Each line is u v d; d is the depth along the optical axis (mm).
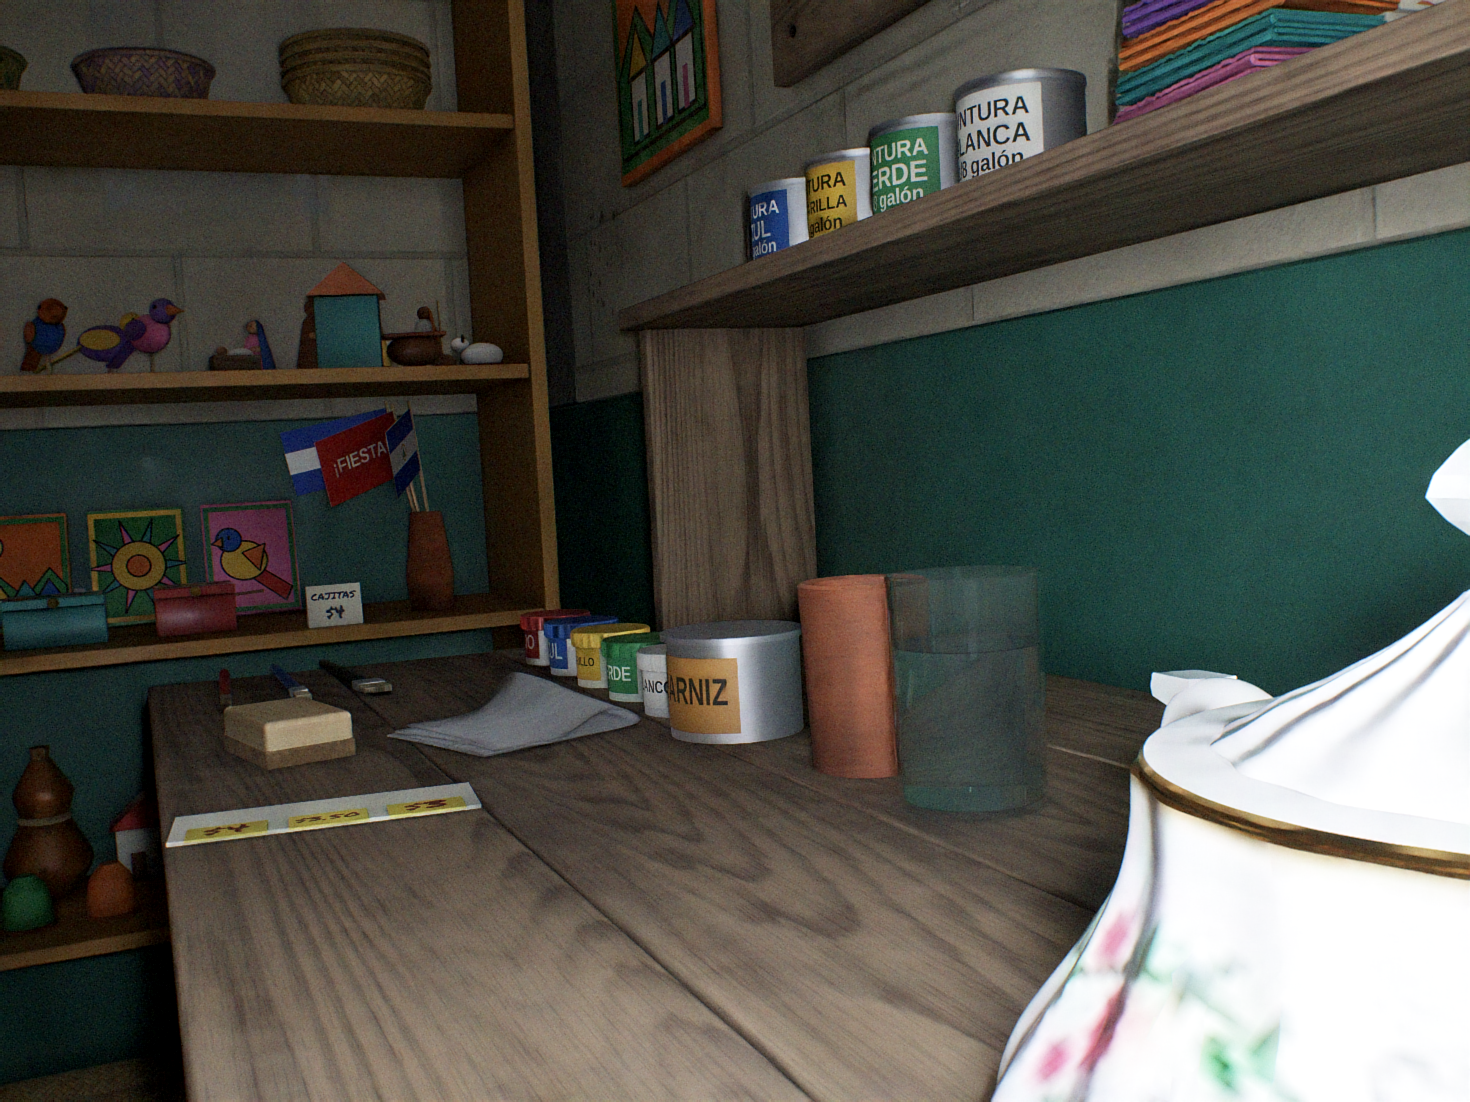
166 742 948
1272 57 595
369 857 631
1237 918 166
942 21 1148
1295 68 560
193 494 2075
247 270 2095
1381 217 767
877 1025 416
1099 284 990
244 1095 391
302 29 2116
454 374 1890
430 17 2192
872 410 1302
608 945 497
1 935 1770
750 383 1372
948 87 1147
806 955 478
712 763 790
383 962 492
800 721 868
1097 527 1012
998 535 1128
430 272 2204
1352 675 192
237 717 883
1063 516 1048
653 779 758
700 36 1566
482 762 828
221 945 520
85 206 2005
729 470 1366
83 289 2007
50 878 1889
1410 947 148
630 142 1798
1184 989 170
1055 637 1068
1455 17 493
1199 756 193
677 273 1725
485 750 848
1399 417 765
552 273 2213
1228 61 610
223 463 2090
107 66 1788
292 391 1941
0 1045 1996
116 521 2020
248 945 519
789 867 581
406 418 1927
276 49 2102
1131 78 682
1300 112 573
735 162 1543
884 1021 419
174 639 1796
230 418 2092
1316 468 821
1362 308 783
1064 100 848
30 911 1773
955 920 505
